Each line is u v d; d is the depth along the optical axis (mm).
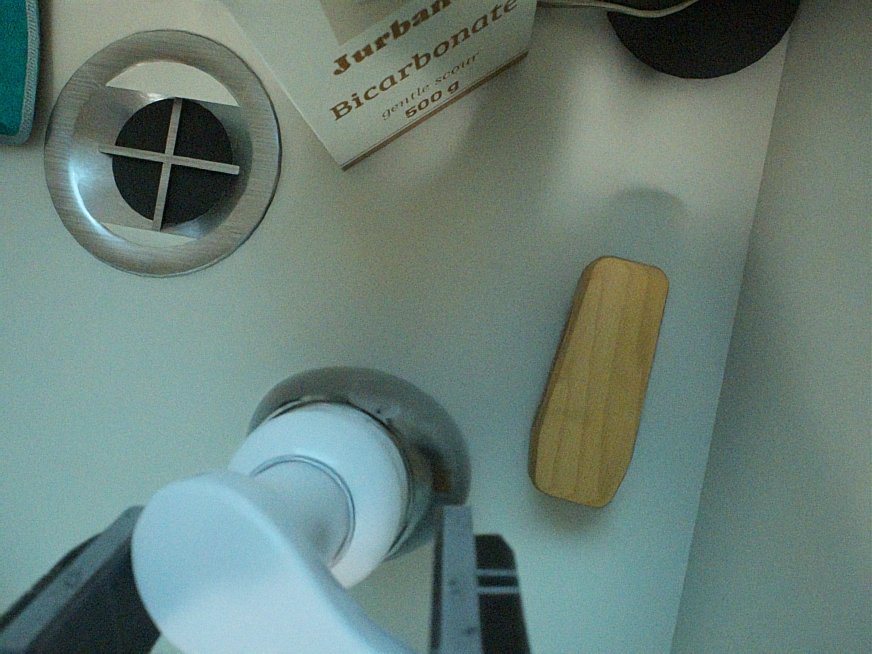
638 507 244
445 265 250
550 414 211
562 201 246
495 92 248
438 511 101
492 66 233
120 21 260
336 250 253
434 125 250
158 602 89
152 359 259
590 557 246
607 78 244
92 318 261
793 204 210
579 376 209
